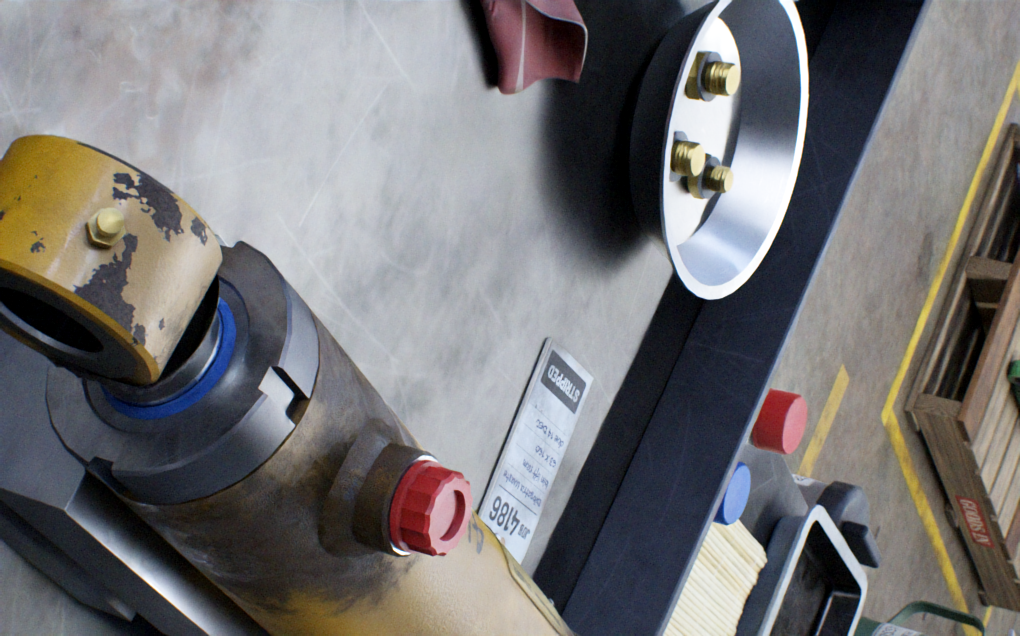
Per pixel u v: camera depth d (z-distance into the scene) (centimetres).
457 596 60.8
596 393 93.5
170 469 50.2
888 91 104.3
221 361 51.2
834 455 416.7
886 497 452.2
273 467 51.8
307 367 51.9
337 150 72.0
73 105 59.8
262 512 52.7
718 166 93.7
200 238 47.8
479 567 61.9
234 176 67.2
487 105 80.1
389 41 73.3
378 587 57.6
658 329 97.8
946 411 445.2
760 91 96.9
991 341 449.7
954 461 465.3
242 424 50.2
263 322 51.5
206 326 50.6
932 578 497.6
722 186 93.2
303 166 70.4
